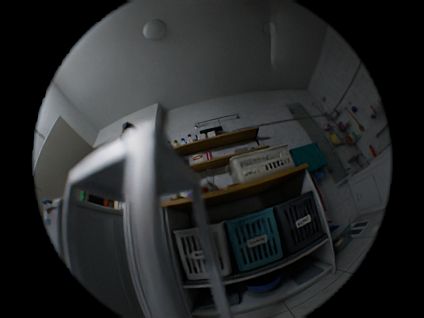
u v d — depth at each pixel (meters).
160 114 1.724
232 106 1.729
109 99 1.304
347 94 0.991
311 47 1.032
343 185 0.958
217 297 0.256
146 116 1.560
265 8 0.626
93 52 0.631
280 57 1.289
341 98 1.143
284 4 0.501
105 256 0.356
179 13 0.660
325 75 1.254
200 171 1.271
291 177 0.826
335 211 0.859
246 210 1.043
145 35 0.745
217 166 1.254
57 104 0.686
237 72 1.510
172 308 0.078
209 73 1.463
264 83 1.732
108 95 1.244
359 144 1.032
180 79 1.450
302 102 1.659
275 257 0.500
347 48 0.520
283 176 0.687
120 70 1.031
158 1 0.453
